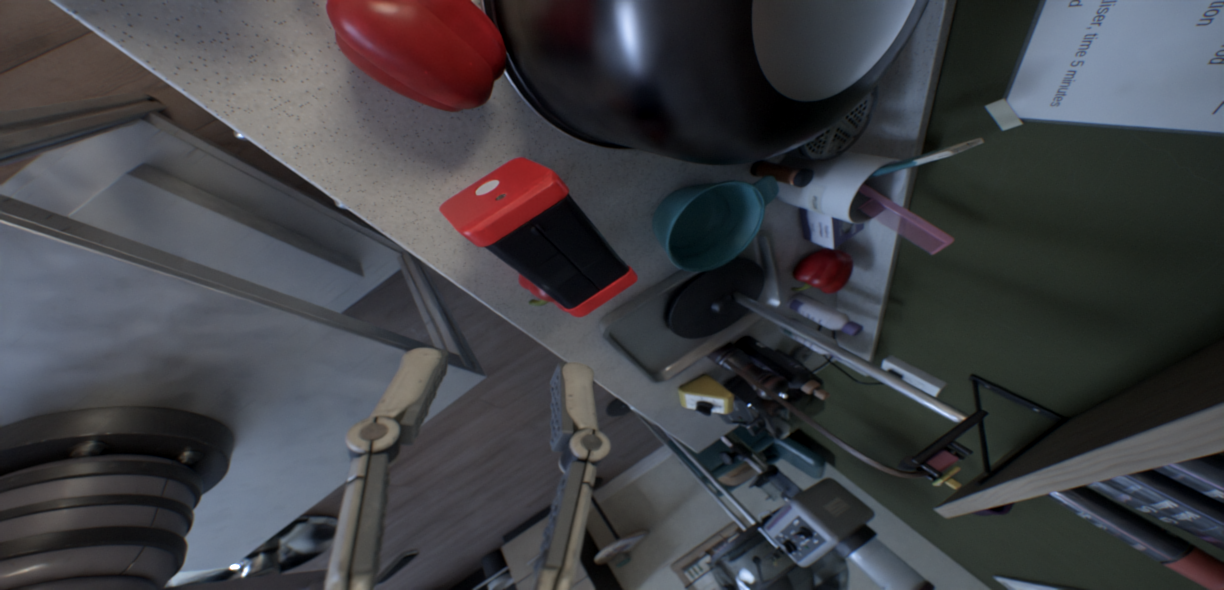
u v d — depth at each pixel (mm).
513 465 2318
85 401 403
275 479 588
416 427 113
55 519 330
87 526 335
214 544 614
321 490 649
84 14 189
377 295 1246
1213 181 308
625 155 377
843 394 1356
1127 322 445
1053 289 479
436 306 806
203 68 218
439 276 1305
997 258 501
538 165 178
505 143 318
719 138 225
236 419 495
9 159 395
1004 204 441
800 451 2365
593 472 111
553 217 176
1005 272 509
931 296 646
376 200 301
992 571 1778
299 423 544
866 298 760
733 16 171
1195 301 381
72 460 377
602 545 2912
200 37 210
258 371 469
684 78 189
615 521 2996
